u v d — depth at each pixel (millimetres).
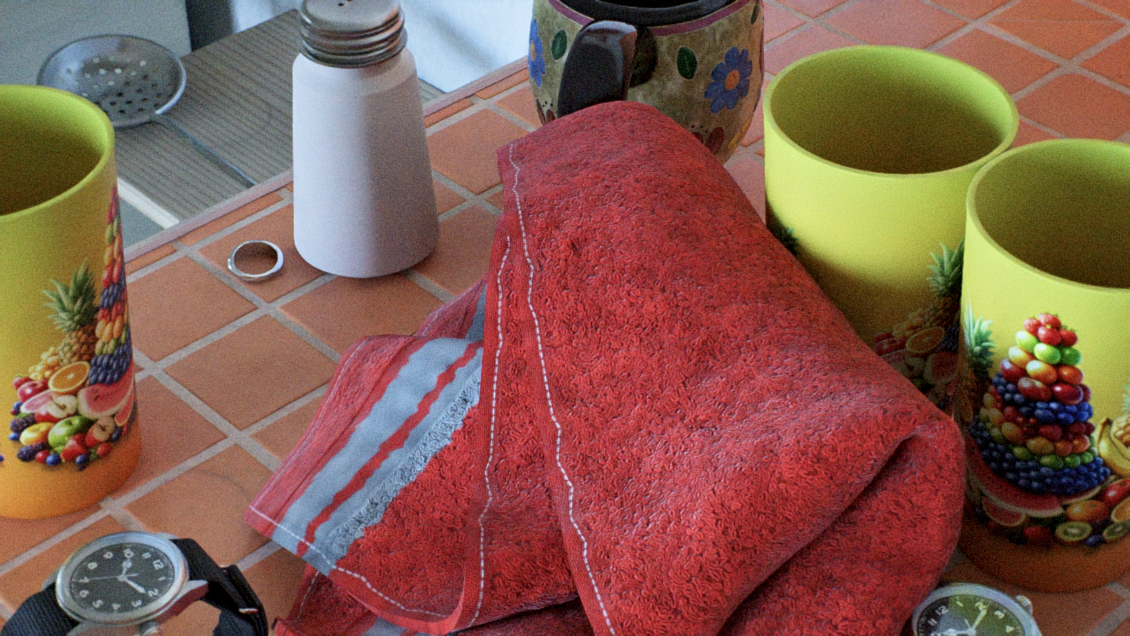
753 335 609
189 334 758
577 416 605
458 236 808
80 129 656
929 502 566
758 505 554
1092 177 633
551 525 587
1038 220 641
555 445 601
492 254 646
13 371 635
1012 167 624
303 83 741
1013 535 638
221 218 818
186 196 1456
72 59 1560
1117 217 638
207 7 1787
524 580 574
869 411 563
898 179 612
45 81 1526
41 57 1618
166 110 1515
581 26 765
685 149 679
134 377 687
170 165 1489
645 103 769
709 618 549
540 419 608
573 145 691
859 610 553
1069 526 628
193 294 778
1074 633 634
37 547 668
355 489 629
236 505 684
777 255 638
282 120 1537
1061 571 641
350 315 766
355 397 661
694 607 548
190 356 747
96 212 623
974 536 652
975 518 648
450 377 639
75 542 669
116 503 685
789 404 582
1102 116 877
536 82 797
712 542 552
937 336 660
